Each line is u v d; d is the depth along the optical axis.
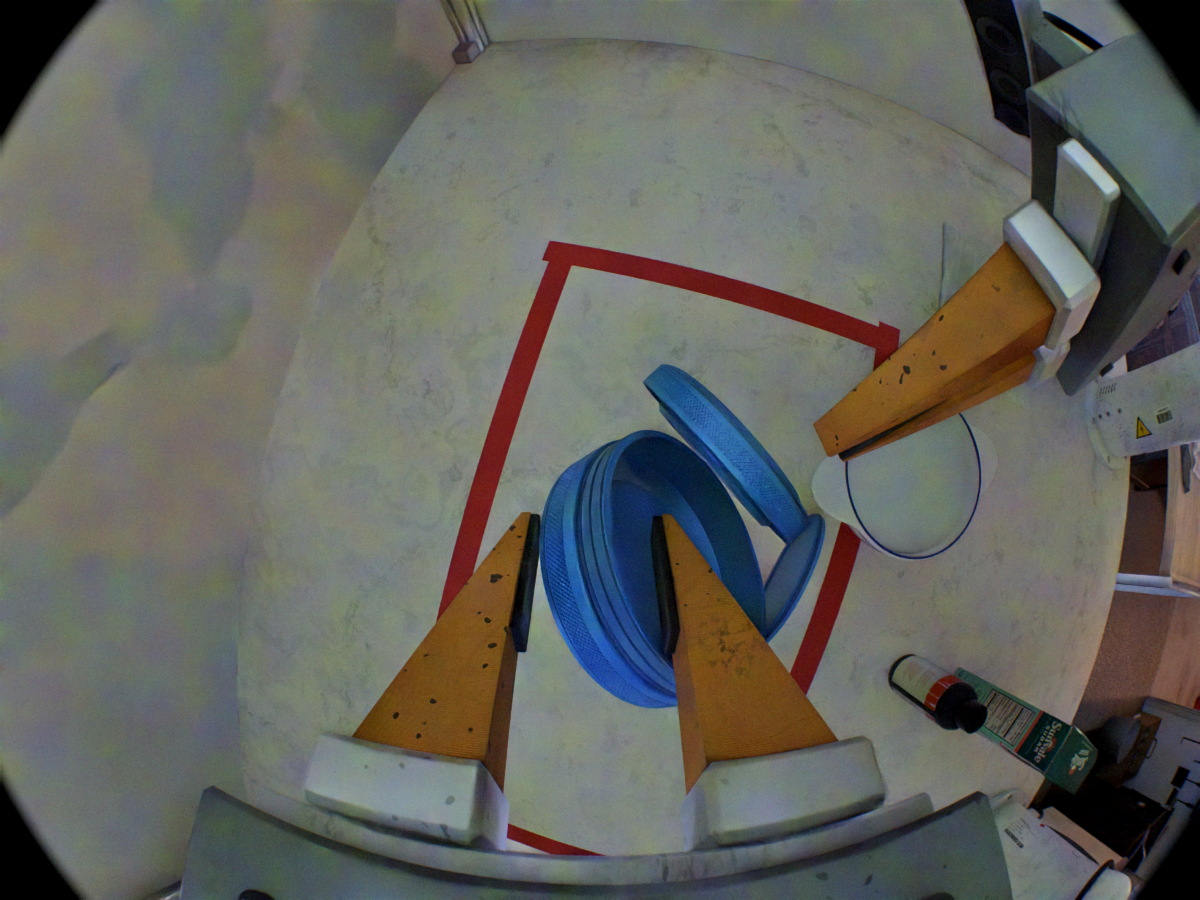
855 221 0.365
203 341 0.295
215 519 0.355
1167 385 0.167
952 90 0.299
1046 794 0.861
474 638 0.069
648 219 0.389
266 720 0.383
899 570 0.328
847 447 0.093
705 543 0.141
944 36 0.226
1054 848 0.130
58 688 0.114
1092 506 0.295
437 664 0.063
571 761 0.342
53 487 0.144
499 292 0.398
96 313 0.164
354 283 0.423
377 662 0.373
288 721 0.379
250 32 0.162
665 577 0.086
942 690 0.235
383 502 0.389
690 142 0.395
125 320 0.198
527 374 0.385
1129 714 0.790
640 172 0.397
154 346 0.239
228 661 0.380
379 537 0.386
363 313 0.416
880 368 0.082
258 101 0.228
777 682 0.062
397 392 0.399
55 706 0.101
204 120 0.184
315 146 0.329
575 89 0.423
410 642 0.371
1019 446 0.320
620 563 0.111
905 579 0.326
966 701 0.211
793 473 0.349
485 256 0.405
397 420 0.396
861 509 0.331
